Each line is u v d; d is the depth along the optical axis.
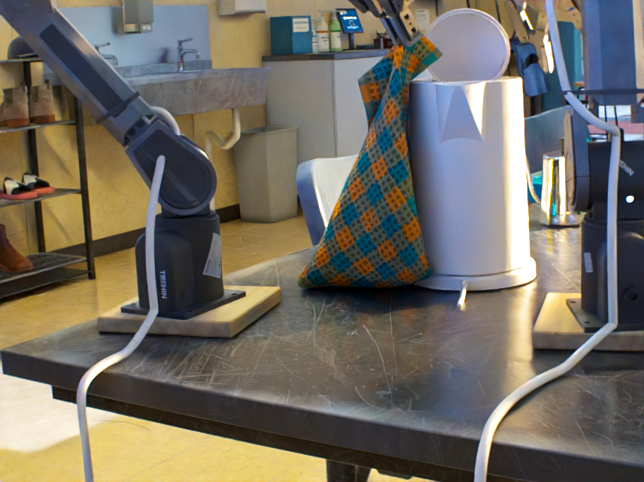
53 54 0.980
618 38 0.900
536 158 2.274
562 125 2.396
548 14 0.909
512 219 1.119
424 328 0.990
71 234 5.073
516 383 0.824
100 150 5.200
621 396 0.781
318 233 1.538
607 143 0.916
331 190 1.603
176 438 2.784
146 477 2.533
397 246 1.095
